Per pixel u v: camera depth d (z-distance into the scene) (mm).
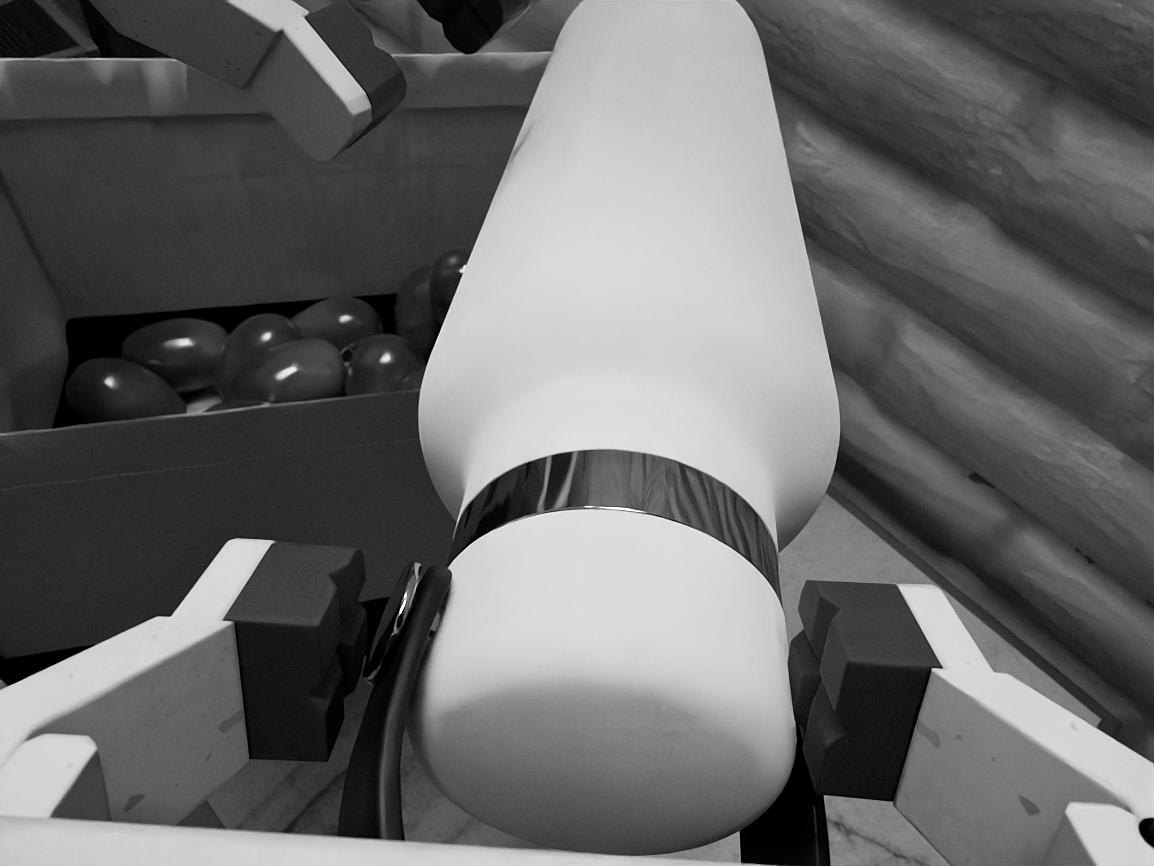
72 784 63
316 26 138
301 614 85
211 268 612
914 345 587
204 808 483
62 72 481
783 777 102
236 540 97
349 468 395
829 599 94
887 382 619
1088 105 442
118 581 422
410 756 512
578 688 91
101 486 363
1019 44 450
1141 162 434
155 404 579
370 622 520
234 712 87
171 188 555
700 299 125
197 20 133
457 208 622
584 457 112
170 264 601
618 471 110
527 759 100
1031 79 455
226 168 553
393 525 443
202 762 85
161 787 81
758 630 100
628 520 103
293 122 147
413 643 96
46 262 576
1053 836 75
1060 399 534
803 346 131
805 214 600
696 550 102
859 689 86
